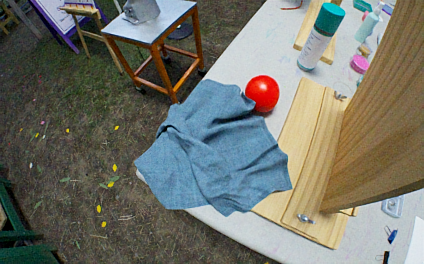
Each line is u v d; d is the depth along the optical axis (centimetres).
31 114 127.6
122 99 125.2
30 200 91.2
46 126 119.4
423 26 6.5
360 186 12.1
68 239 80.8
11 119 127.7
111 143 109.8
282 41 40.0
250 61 37.1
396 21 10.8
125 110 120.9
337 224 20.5
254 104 27.9
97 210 89.6
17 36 228.7
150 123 114.9
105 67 143.9
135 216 88.8
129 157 104.9
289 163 25.3
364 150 14.0
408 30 8.6
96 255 77.5
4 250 43.9
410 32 8.3
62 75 146.2
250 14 167.7
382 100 12.6
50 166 103.5
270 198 23.3
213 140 28.6
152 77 133.2
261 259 75.7
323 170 23.7
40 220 85.0
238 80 34.8
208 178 24.8
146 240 82.7
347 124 23.4
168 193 25.2
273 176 24.5
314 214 21.0
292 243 21.4
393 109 10.1
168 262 77.2
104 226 85.4
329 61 35.4
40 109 129.1
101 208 90.7
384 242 18.8
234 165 27.0
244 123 28.1
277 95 27.6
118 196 94.0
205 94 32.5
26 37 213.6
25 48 193.1
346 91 32.6
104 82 135.4
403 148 7.6
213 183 25.0
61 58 160.3
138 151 106.5
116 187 96.5
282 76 34.8
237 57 37.8
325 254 19.9
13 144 113.7
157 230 85.2
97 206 91.2
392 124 9.8
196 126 28.8
